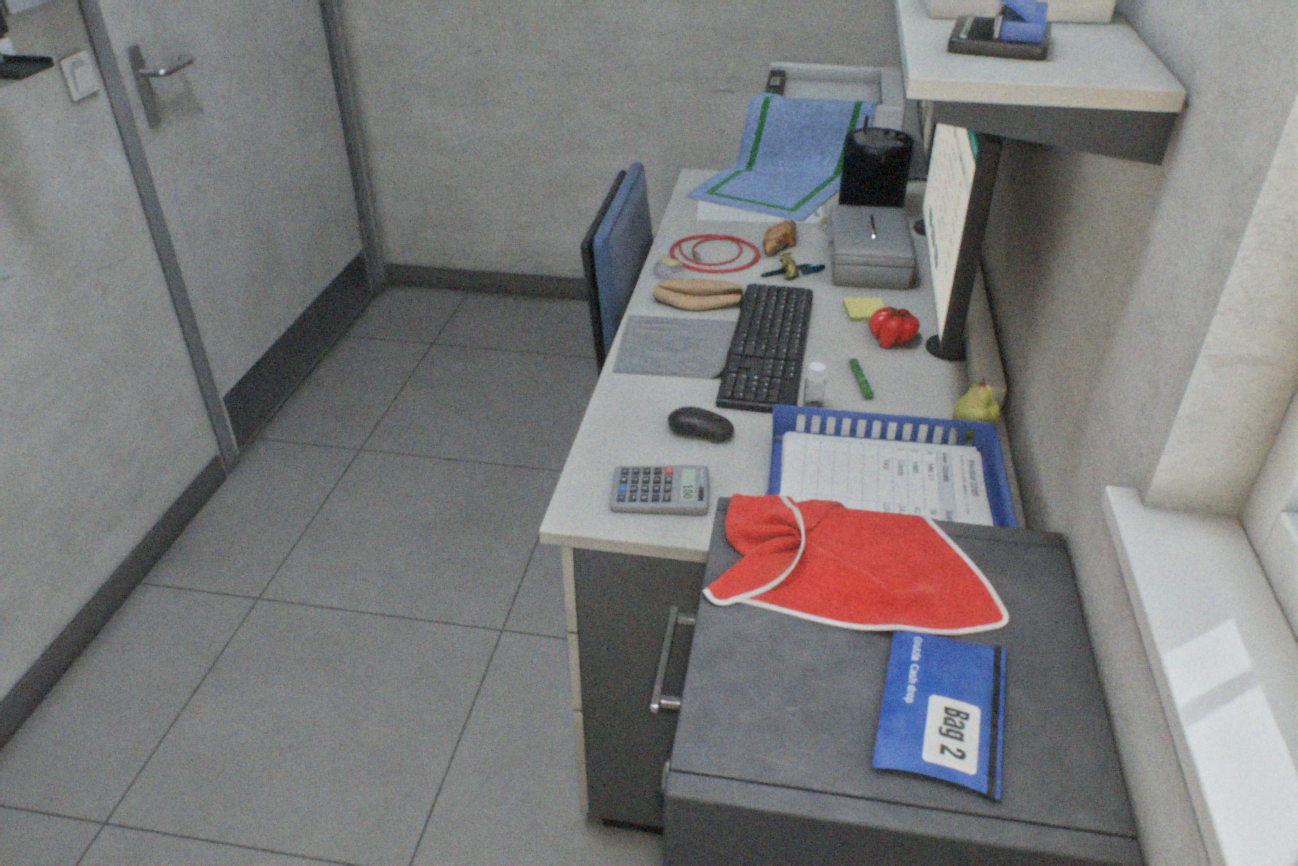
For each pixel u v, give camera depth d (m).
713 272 2.110
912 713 1.012
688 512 1.467
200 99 2.474
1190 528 0.976
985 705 1.023
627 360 1.824
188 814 1.898
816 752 0.993
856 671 1.077
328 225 3.196
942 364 1.813
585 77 3.114
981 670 1.060
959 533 1.259
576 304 3.543
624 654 1.573
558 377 3.152
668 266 2.095
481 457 2.812
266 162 2.800
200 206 2.518
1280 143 0.786
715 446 1.611
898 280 2.033
